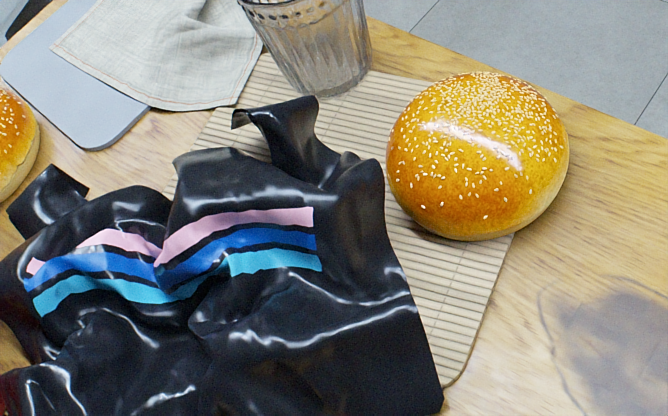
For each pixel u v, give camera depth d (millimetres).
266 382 377
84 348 388
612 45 1861
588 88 1783
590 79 1799
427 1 1987
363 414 396
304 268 433
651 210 477
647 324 431
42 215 455
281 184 413
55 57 583
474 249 461
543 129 463
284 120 468
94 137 528
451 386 414
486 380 415
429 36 1910
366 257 436
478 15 1945
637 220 473
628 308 437
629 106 1746
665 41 1861
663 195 483
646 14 1919
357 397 393
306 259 430
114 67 568
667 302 439
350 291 434
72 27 602
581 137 513
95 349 391
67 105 549
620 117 1728
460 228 448
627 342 425
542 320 435
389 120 524
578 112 526
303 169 478
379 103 534
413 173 448
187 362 409
